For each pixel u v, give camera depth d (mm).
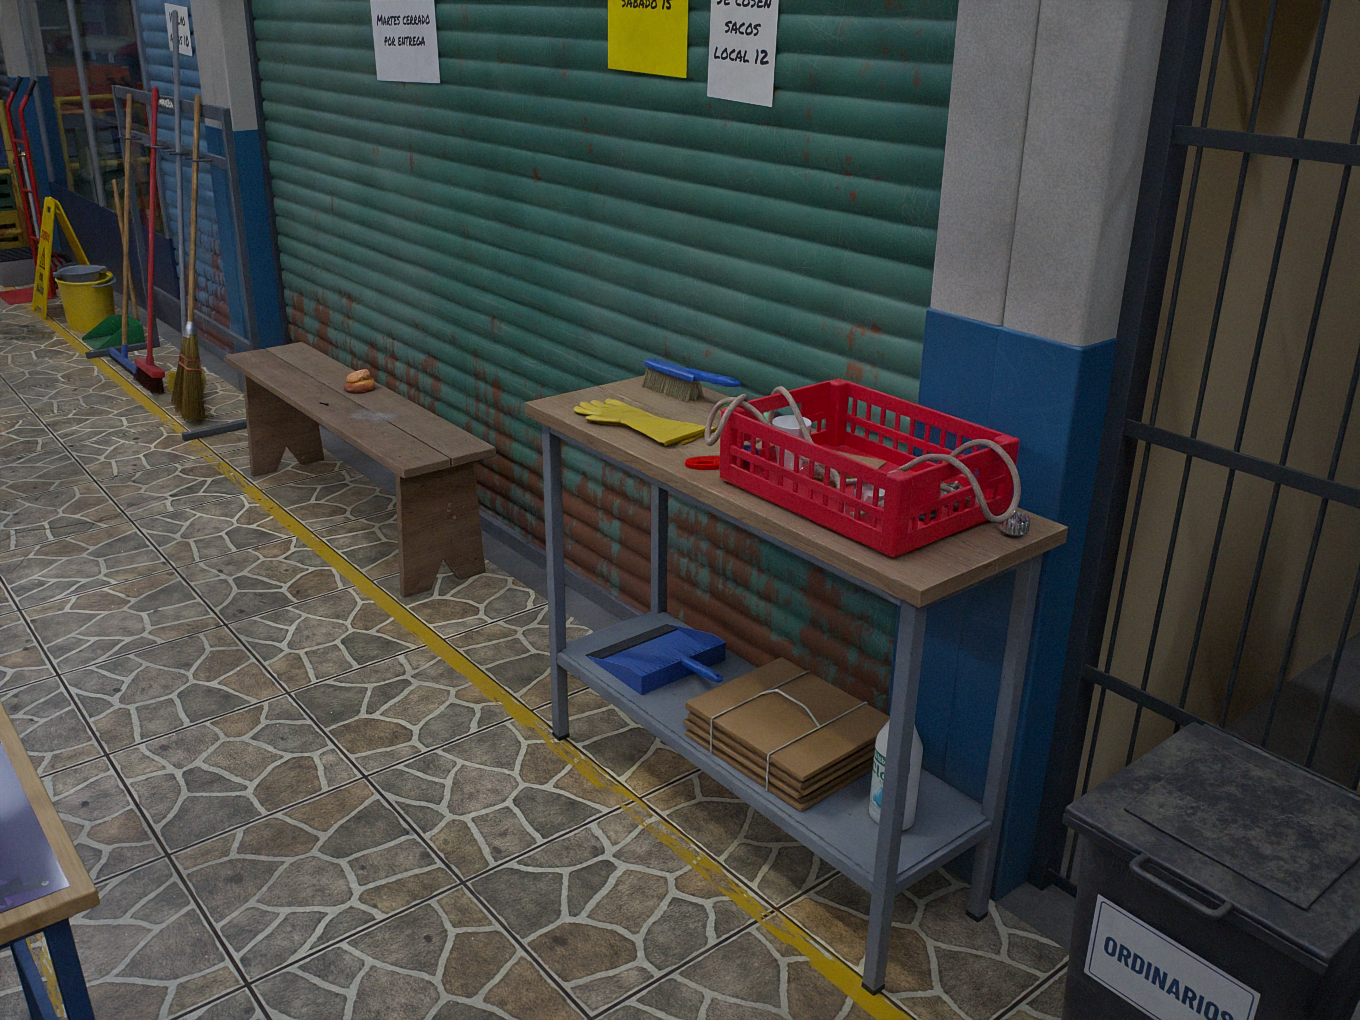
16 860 1279
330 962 2214
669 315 2934
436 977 2185
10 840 1309
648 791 2705
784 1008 2129
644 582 3336
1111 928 1665
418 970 2200
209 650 3247
